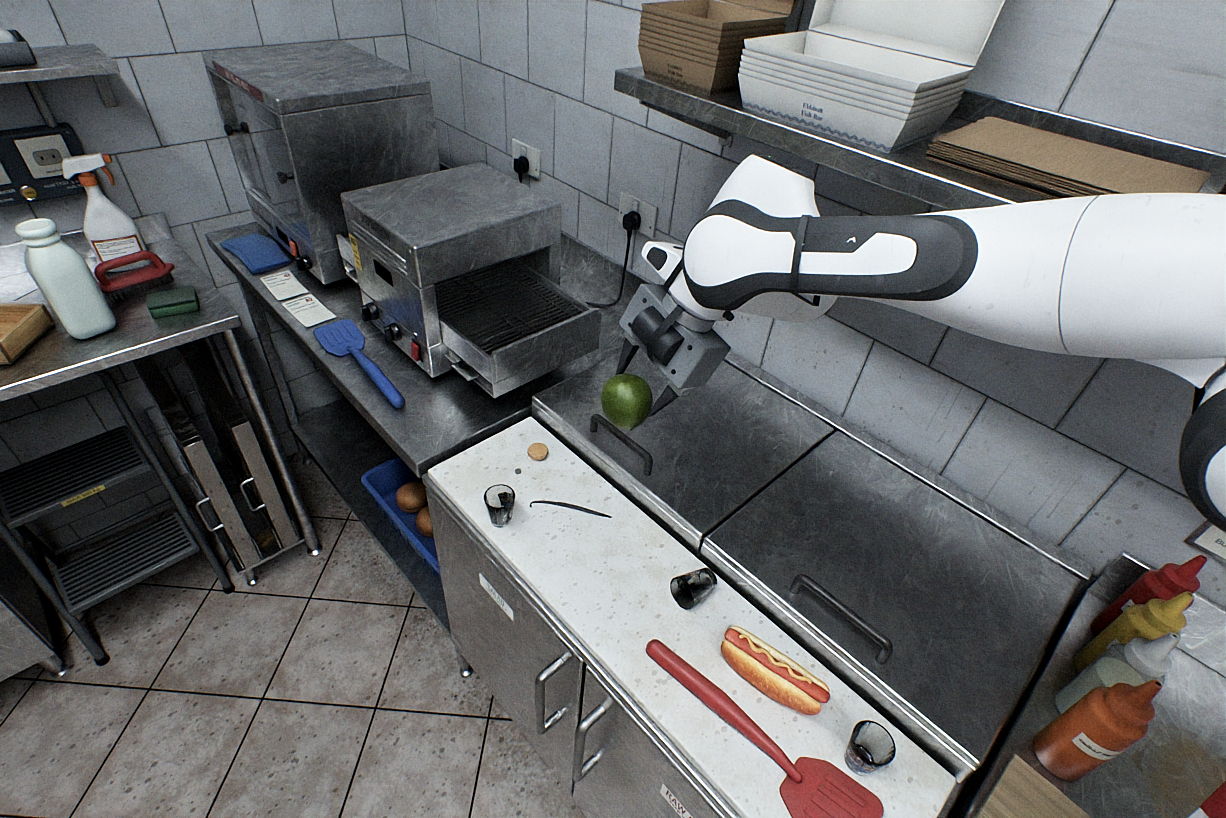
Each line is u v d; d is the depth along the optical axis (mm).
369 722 1626
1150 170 670
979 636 880
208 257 1775
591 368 1291
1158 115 730
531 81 1511
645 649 876
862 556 972
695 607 932
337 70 1428
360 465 2037
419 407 1227
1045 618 910
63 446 1769
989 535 1023
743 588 955
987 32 752
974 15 755
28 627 1482
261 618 1822
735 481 1075
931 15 786
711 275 557
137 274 1457
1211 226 356
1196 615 902
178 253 1614
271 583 1911
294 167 1323
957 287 437
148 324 1371
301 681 1693
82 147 1465
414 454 1130
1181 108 714
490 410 1235
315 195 1383
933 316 470
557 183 1596
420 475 1135
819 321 1187
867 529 1014
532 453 1129
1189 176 662
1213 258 352
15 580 1559
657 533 1032
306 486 2210
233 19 1535
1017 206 438
